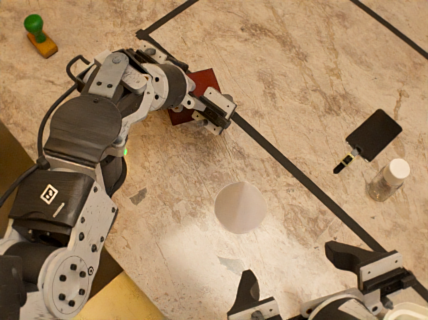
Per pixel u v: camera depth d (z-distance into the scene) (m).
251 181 0.635
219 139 0.662
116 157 0.439
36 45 0.712
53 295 0.338
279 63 0.717
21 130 0.669
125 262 0.589
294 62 0.718
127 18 0.755
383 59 0.723
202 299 0.570
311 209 0.619
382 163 0.646
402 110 0.683
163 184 0.634
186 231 0.606
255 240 0.601
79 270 0.369
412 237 0.601
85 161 0.392
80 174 0.380
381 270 0.390
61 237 0.374
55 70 0.713
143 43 0.607
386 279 0.385
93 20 0.755
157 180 0.636
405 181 0.635
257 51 0.726
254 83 0.701
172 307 0.566
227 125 0.560
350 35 0.742
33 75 0.709
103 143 0.397
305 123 0.673
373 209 0.618
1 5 0.774
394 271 0.391
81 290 0.367
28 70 0.713
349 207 0.619
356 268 0.427
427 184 0.633
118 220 0.612
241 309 0.372
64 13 0.762
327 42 0.735
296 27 0.747
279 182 0.635
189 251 0.595
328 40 0.737
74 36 0.741
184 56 0.722
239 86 0.699
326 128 0.669
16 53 0.728
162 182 0.635
